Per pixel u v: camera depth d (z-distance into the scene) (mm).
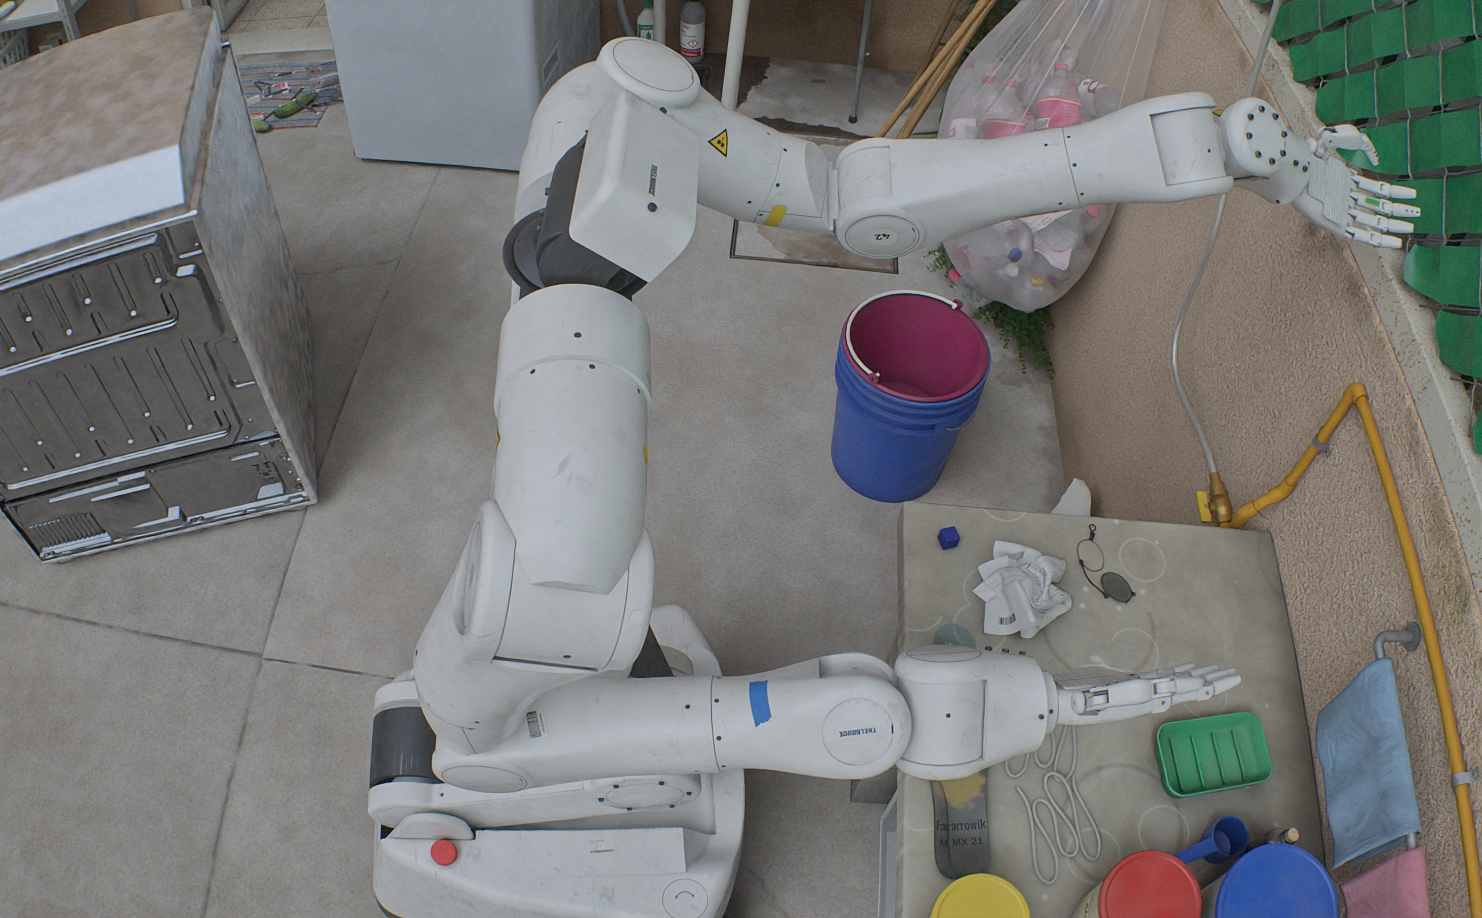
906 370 2297
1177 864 942
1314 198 923
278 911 1665
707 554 2196
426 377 2425
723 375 2484
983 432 2438
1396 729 890
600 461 598
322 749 1869
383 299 2569
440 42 2510
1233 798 1107
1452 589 902
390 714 1457
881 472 2209
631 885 1419
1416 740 927
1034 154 904
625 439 617
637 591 606
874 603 2153
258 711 1898
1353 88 1160
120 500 1917
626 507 604
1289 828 1084
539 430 601
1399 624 998
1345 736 973
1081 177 895
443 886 1418
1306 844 1071
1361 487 1113
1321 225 945
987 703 789
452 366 2450
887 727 774
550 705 799
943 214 946
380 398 2380
